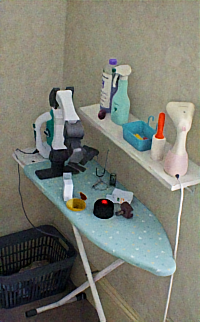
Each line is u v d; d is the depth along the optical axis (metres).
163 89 3.430
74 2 3.911
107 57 3.760
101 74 3.838
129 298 4.066
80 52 3.964
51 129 3.980
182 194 3.208
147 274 3.866
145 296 3.926
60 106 3.603
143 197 3.750
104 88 3.616
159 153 3.315
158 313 3.856
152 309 3.896
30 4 3.876
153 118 3.467
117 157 3.874
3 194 4.348
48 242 4.661
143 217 3.606
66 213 3.602
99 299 4.301
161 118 3.249
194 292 3.555
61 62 4.132
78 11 3.897
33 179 3.824
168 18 3.295
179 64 3.297
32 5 3.884
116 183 3.832
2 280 4.174
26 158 4.011
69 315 4.304
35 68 4.067
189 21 3.182
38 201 4.501
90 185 3.800
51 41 4.039
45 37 4.009
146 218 3.601
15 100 4.097
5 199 4.372
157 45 3.400
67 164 3.947
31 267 4.499
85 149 3.612
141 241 3.451
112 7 3.634
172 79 3.360
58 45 4.072
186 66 3.260
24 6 3.864
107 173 3.903
